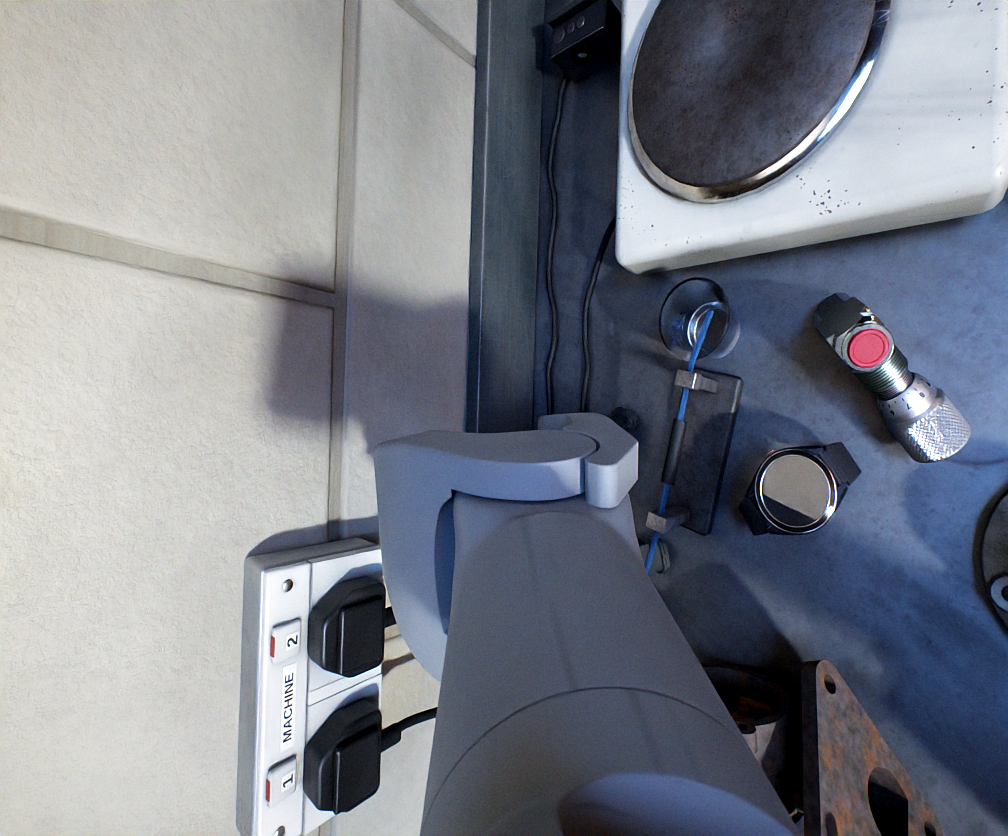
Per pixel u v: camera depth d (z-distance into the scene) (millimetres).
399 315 402
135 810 268
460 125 452
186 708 287
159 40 270
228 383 301
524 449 165
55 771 243
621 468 149
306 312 340
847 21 273
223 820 303
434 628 185
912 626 301
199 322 289
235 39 301
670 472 344
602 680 74
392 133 393
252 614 294
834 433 332
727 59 320
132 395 264
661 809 60
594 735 65
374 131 380
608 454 154
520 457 157
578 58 450
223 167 297
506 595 105
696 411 385
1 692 228
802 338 346
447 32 438
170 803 281
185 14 280
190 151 283
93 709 254
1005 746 273
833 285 334
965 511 286
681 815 60
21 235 232
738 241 330
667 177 351
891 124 270
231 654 305
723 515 380
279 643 284
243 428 309
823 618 333
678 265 382
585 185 476
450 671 103
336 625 292
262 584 289
